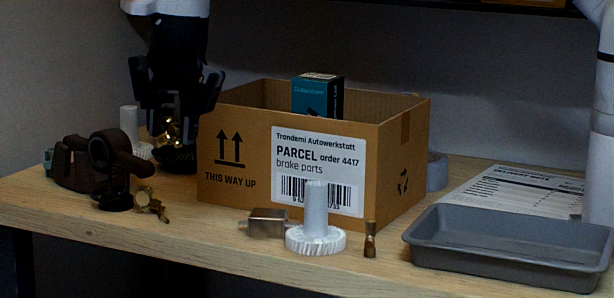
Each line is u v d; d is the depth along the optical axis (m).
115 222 1.421
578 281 1.190
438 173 1.575
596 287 1.218
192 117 1.274
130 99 1.969
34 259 1.770
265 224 1.363
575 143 1.693
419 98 1.514
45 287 1.809
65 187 1.575
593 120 1.329
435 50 1.765
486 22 1.711
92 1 1.819
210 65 1.986
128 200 1.473
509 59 1.709
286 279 1.305
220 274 2.104
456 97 1.769
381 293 1.246
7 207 1.502
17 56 1.659
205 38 1.255
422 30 1.767
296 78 1.467
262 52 1.925
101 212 1.461
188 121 1.277
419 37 1.773
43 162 1.620
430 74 1.781
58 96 1.769
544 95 1.697
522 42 1.692
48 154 1.609
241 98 1.587
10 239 1.558
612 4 1.269
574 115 1.682
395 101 1.535
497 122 1.747
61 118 1.785
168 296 2.183
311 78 1.466
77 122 1.828
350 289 1.265
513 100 1.724
